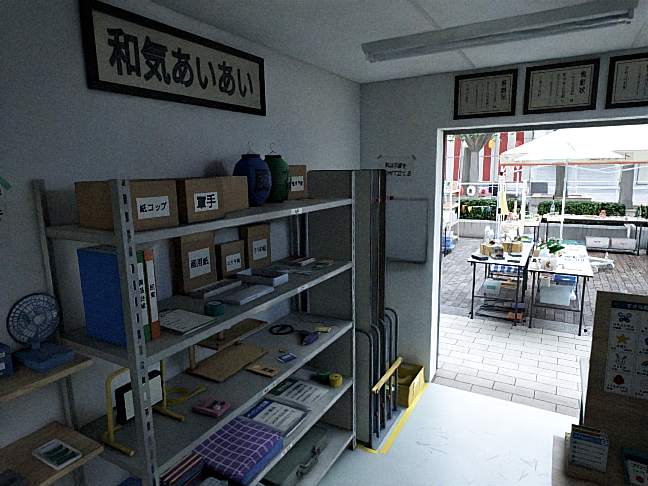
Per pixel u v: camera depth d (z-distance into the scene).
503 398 3.263
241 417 2.210
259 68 2.278
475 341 4.328
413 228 3.367
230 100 2.106
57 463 1.242
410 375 3.491
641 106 2.526
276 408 2.299
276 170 2.132
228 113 2.112
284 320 2.595
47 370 1.209
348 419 2.801
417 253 3.385
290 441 2.027
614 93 2.582
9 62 1.274
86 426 1.550
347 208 2.564
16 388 1.111
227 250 2.091
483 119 2.987
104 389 1.628
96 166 1.535
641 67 2.497
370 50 2.324
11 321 1.330
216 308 1.596
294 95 2.608
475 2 1.753
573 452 1.434
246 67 2.192
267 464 1.872
